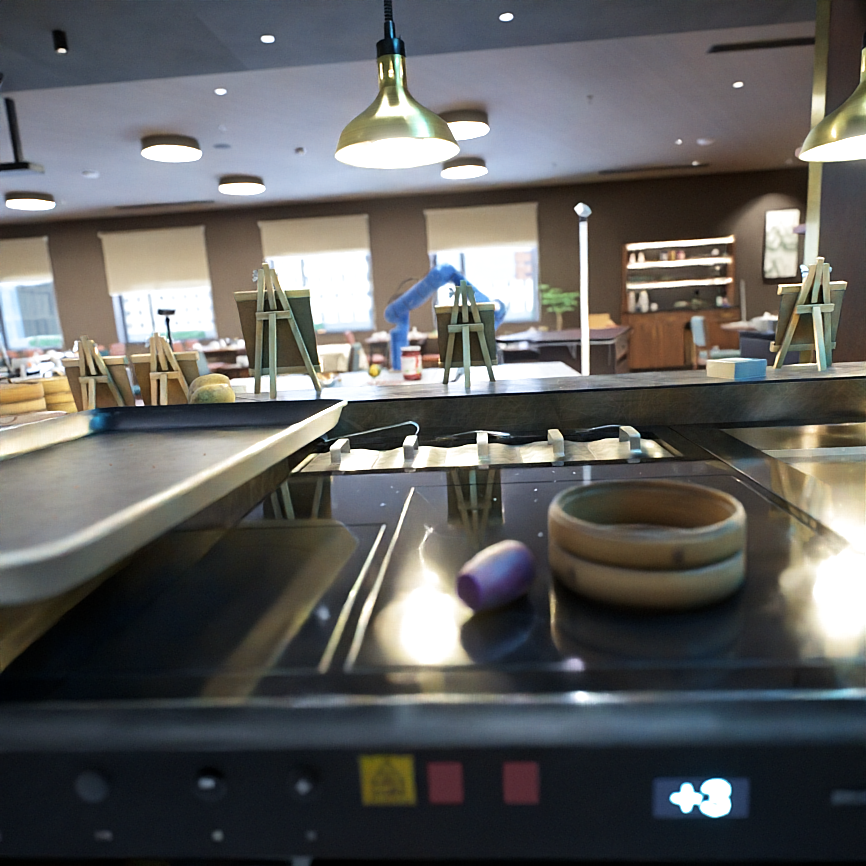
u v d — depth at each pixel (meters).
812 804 0.422
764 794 0.423
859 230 2.826
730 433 1.076
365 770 0.438
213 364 10.278
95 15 3.649
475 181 9.121
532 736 0.376
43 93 4.793
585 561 0.480
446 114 5.825
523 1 3.783
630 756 0.424
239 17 3.774
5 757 0.456
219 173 7.706
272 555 0.621
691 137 7.302
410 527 0.678
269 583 0.556
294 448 0.734
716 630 0.435
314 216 10.042
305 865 0.481
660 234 9.763
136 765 0.450
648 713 0.368
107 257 10.359
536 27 4.150
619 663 0.403
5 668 0.440
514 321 10.140
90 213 9.855
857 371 1.160
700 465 0.856
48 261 10.430
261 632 0.470
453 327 1.280
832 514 0.643
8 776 0.459
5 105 4.847
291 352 1.327
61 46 3.811
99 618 0.508
